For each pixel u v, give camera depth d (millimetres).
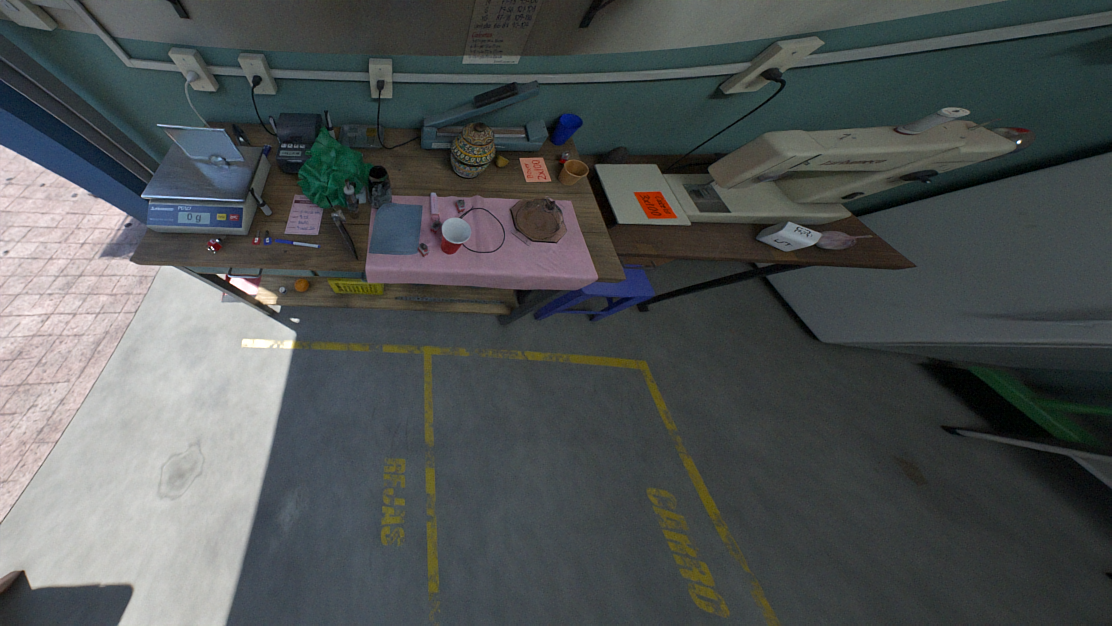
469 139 848
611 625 1128
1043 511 1351
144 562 1199
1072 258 1175
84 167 1238
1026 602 1249
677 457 1331
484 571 1162
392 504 1238
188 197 822
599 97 970
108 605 1165
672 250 972
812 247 978
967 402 1465
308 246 847
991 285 1251
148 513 1255
